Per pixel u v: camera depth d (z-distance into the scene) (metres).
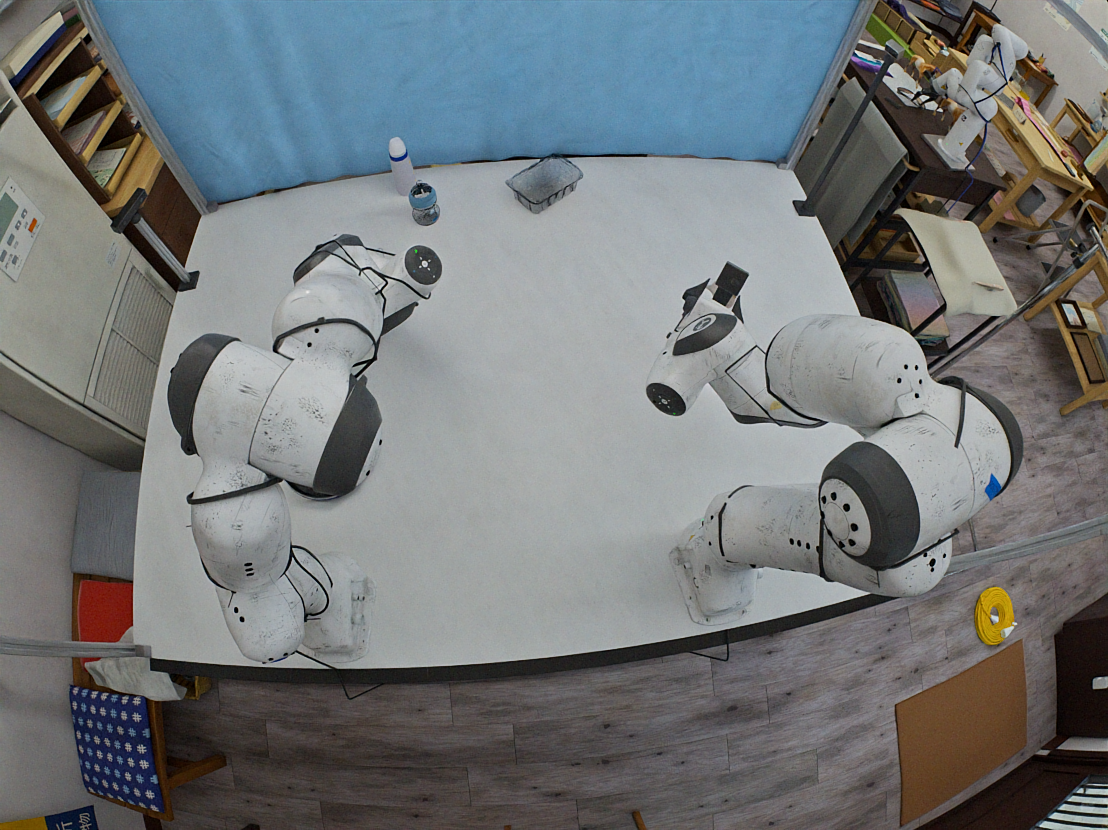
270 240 1.243
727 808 1.397
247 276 1.198
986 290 1.424
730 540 0.630
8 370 0.783
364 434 0.434
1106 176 2.415
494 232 1.258
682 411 0.742
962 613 1.639
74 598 1.164
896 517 0.314
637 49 1.050
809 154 2.008
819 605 0.948
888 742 1.460
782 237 1.299
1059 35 2.223
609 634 0.926
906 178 1.528
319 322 0.436
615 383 1.114
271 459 0.408
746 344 0.679
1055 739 1.342
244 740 1.415
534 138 1.303
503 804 1.401
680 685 1.565
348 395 0.441
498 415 1.079
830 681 1.561
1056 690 1.464
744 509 0.629
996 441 0.319
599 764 1.462
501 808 1.396
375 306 0.541
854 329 0.396
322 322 0.437
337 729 1.465
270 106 1.051
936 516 0.314
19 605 0.935
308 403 0.413
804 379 0.443
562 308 1.179
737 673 1.579
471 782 1.426
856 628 1.631
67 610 1.151
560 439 1.064
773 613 0.943
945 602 1.658
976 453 0.315
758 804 1.399
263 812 1.318
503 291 1.192
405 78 1.063
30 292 0.826
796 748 1.473
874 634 1.621
